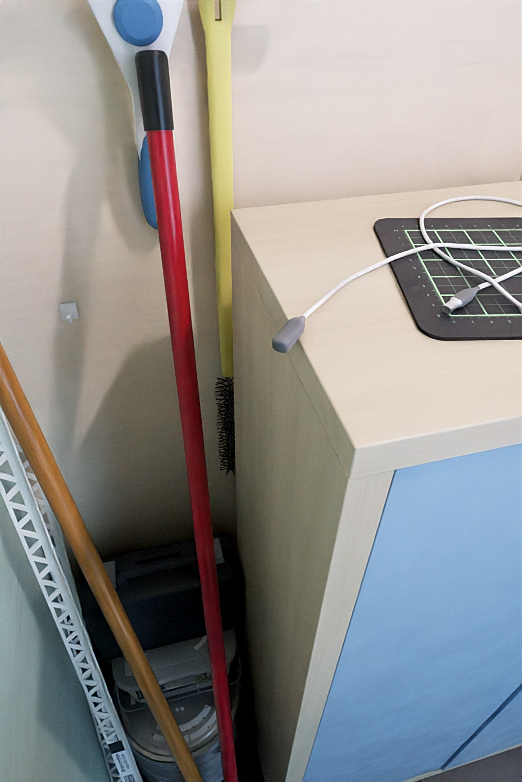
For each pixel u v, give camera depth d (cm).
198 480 58.4
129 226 55.7
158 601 80.1
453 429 29.1
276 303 38.6
